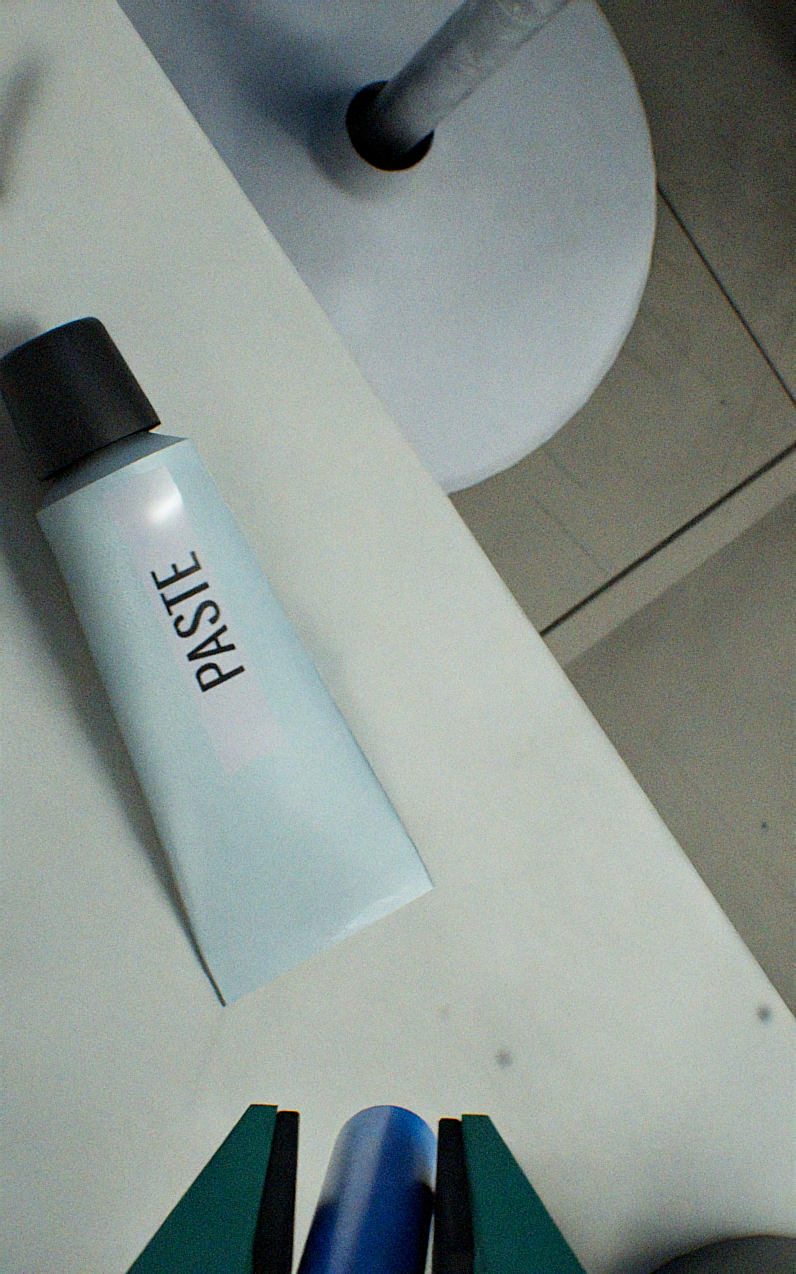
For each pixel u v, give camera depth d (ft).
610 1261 1.099
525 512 3.994
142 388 1.052
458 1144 0.587
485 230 3.866
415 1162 0.610
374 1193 0.574
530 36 3.030
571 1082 1.098
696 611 4.086
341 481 1.080
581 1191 1.097
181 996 1.041
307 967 1.061
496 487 3.980
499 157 3.882
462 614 1.095
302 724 1.026
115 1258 1.025
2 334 1.033
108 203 1.052
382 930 1.073
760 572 4.131
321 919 1.059
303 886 1.052
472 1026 1.084
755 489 4.137
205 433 1.060
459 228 3.840
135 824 1.039
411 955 1.077
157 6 3.733
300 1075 1.057
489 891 1.091
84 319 0.985
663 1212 1.109
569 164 3.945
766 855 4.102
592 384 3.979
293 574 1.070
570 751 1.108
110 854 1.035
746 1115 1.126
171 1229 0.486
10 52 1.042
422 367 3.834
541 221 3.914
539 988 1.096
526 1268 0.469
